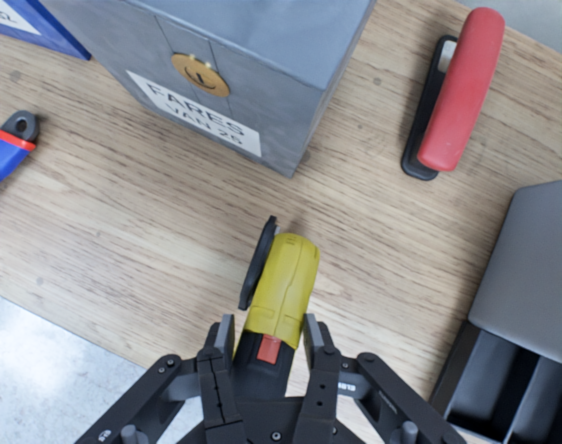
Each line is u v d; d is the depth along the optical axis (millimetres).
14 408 269
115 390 270
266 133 183
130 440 98
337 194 278
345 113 280
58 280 274
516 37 283
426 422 101
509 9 292
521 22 299
